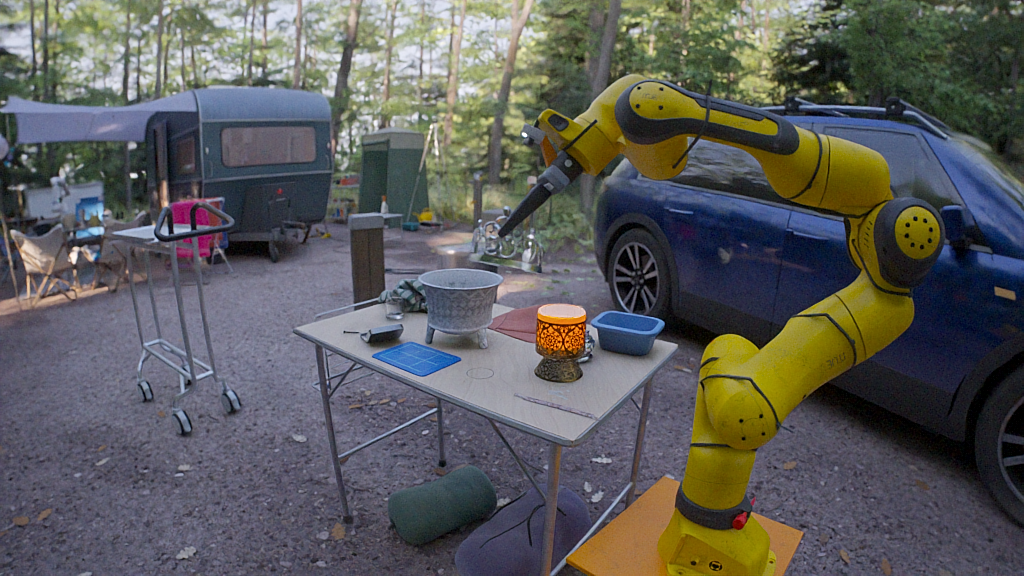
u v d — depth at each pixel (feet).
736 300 8.261
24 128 15.434
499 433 3.121
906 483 4.868
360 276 10.928
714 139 1.908
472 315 3.751
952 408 4.716
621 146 2.350
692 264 9.250
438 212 33.417
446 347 3.883
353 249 10.736
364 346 3.849
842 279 6.112
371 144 28.858
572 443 2.562
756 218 7.702
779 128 1.798
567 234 26.023
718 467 2.133
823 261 6.416
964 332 4.359
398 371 3.399
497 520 4.126
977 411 4.786
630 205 11.029
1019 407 3.753
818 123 6.779
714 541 2.161
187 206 14.556
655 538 2.581
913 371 5.074
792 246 6.962
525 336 4.148
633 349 3.708
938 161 4.888
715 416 1.908
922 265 1.537
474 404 2.957
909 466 5.219
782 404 1.790
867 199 1.796
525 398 3.031
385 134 28.128
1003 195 4.172
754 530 2.191
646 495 3.003
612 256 11.923
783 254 7.141
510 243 2.469
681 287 9.653
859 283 1.863
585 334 3.308
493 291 3.800
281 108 19.157
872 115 15.628
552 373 3.296
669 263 9.874
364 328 4.279
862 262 1.849
